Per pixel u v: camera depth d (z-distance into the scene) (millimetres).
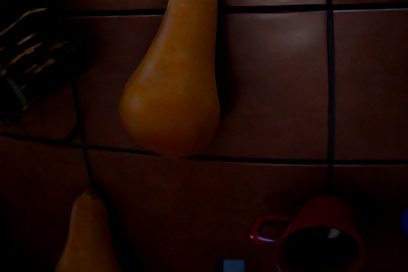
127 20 368
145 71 316
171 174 384
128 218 411
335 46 319
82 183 419
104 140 400
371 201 331
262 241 313
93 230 388
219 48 348
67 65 338
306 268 318
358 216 327
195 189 380
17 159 442
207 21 317
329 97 329
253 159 359
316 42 323
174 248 401
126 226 414
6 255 490
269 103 344
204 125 308
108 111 392
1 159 450
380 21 306
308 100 333
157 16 359
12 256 486
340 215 302
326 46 322
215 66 352
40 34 337
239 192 367
